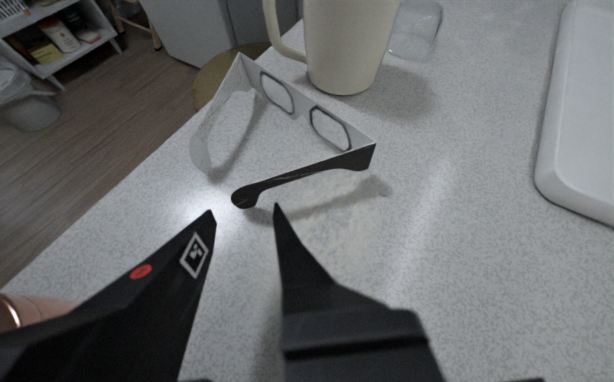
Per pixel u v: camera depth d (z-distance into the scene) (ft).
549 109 0.705
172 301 0.273
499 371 0.436
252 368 0.439
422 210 0.587
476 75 0.825
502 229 0.564
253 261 0.529
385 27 0.600
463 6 1.042
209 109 0.586
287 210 0.587
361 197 0.604
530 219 0.576
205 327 0.470
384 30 0.606
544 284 0.506
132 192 0.611
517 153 0.668
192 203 0.596
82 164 4.271
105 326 0.192
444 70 0.838
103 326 0.191
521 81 0.810
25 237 3.640
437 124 0.719
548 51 0.889
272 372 0.436
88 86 5.243
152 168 0.646
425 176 0.633
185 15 4.229
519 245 0.546
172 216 0.580
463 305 0.488
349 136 0.567
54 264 0.527
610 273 0.517
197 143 0.570
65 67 5.551
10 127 4.684
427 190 0.613
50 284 0.507
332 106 0.755
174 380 0.275
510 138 0.694
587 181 0.606
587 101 0.742
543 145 0.643
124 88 5.212
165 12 4.434
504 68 0.843
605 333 0.464
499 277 0.513
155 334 0.246
